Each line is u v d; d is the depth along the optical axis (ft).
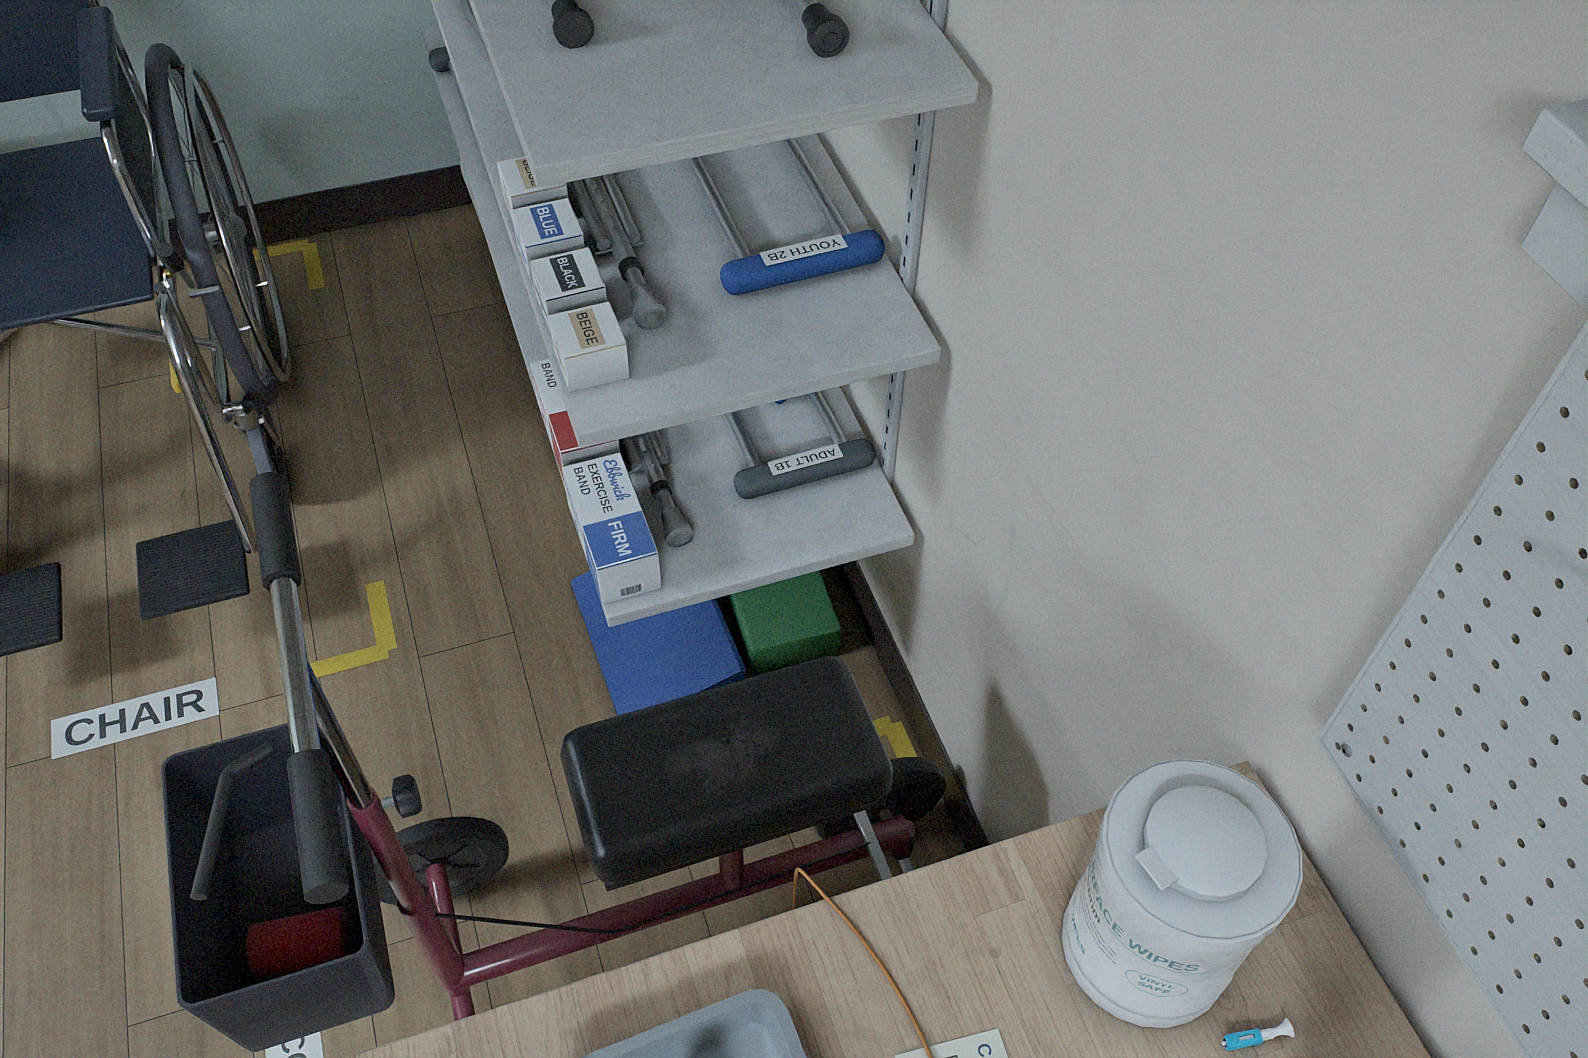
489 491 7.713
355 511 7.602
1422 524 2.733
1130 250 3.570
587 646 7.082
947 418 5.226
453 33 6.148
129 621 7.115
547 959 5.485
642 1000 3.143
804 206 5.446
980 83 4.189
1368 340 2.749
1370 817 3.043
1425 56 2.408
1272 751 3.522
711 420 6.225
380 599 7.234
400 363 8.323
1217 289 3.225
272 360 7.284
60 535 7.452
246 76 8.080
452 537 7.504
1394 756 2.904
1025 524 4.742
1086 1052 3.093
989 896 3.319
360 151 8.708
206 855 3.268
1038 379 4.331
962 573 5.518
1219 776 2.912
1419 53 2.420
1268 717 3.498
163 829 6.397
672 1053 3.041
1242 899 2.741
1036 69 3.816
